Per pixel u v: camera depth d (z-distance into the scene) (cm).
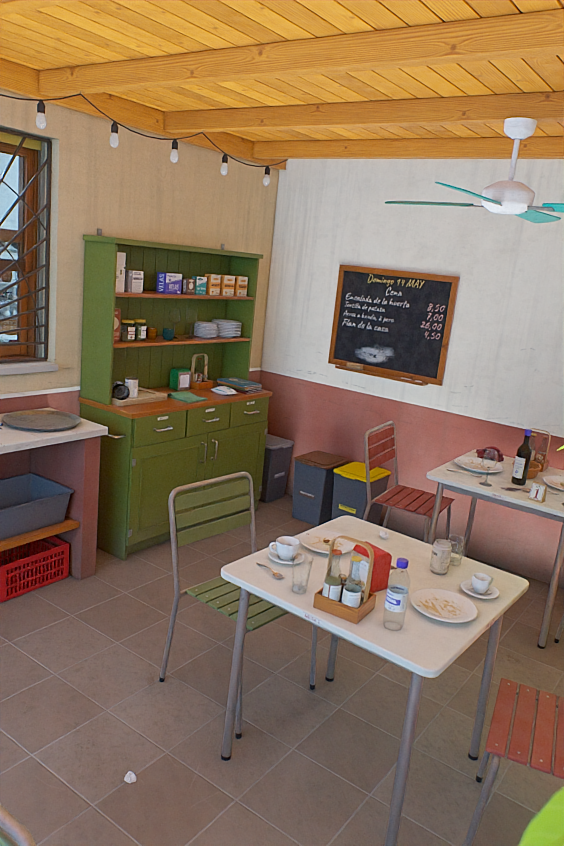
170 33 243.6
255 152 450.3
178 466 401.0
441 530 450.7
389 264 446.6
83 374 382.6
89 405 383.3
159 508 395.7
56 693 266.8
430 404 443.0
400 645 189.0
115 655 295.4
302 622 338.9
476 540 437.1
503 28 195.3
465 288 418.7
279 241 495.8
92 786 223.2
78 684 273.6
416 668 180.4
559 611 379.4
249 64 248.6
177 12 221.3
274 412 520.2
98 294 365.7
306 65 234.7
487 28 197.9
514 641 342.3
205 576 376.2
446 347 428.9
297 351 499.7
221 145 426.6
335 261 470.4
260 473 472.7
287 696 280.0
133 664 290.4
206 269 446.7
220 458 432.1
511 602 223.3
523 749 196.0
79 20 239.9
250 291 457.6
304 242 483.2
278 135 420.0
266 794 227.6
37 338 372.8
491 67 243.5
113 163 371.1
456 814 227.7
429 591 219.0
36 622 314.1
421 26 209.3
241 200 462.0
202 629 323.0
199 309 449.8
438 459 445.0
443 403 437.6
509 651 332.4
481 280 412.1
